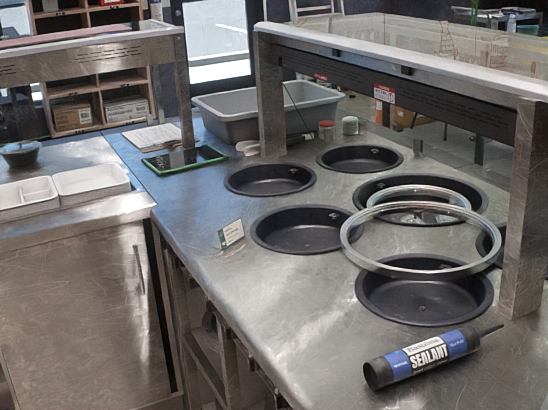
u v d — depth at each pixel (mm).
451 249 1453
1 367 1900
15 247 1668
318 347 1136
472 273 1321
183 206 1786
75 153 2321
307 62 1831
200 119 2656
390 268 1327
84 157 2268
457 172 1911
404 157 2064
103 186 1883
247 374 1592
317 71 1751
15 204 1899
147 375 2011
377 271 1350
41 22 5248
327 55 1688
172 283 1900
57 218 1757
